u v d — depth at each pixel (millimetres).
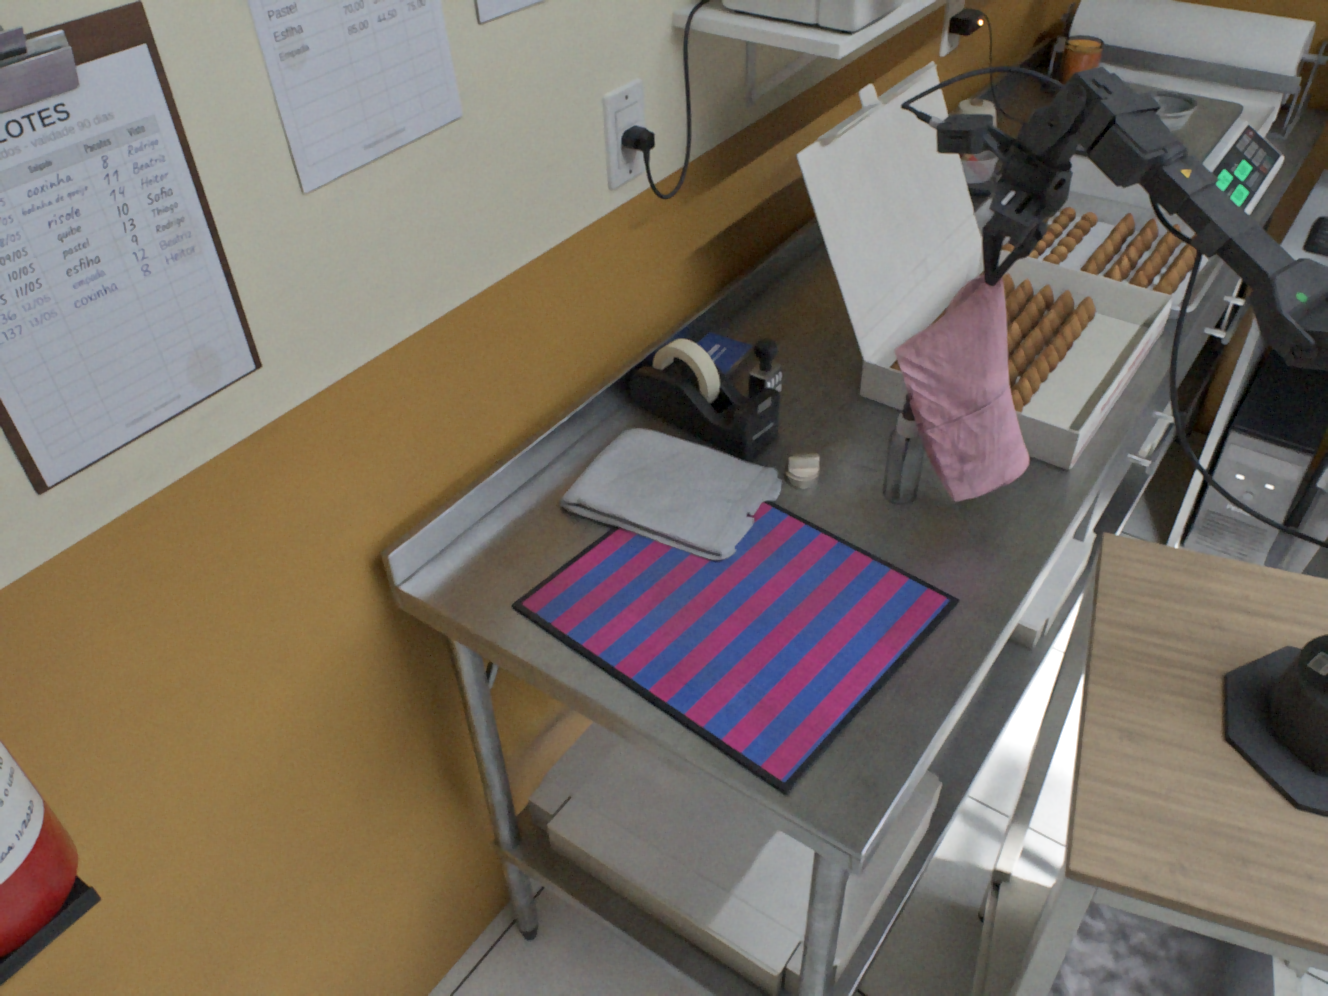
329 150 990
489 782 1519
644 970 1795
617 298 1475
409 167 1081
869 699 1109
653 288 1542
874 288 1495
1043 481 1373
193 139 880
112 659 1004
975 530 1306
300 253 1010
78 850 1055
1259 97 2169
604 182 1355
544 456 1408
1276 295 873
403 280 1132
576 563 1273
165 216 880
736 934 1456
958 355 1174
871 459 1415
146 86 828
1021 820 1628
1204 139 1891
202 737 1136
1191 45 2190
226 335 971
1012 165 1035
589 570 1264
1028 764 1555
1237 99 2163
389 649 1345
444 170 1122
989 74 2346
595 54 1251
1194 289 1715
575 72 1234
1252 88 2167
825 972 1245
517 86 1165
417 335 1180
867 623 1189
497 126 1162
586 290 1409
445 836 1628
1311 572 2460
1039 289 1709
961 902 1873
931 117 1061
